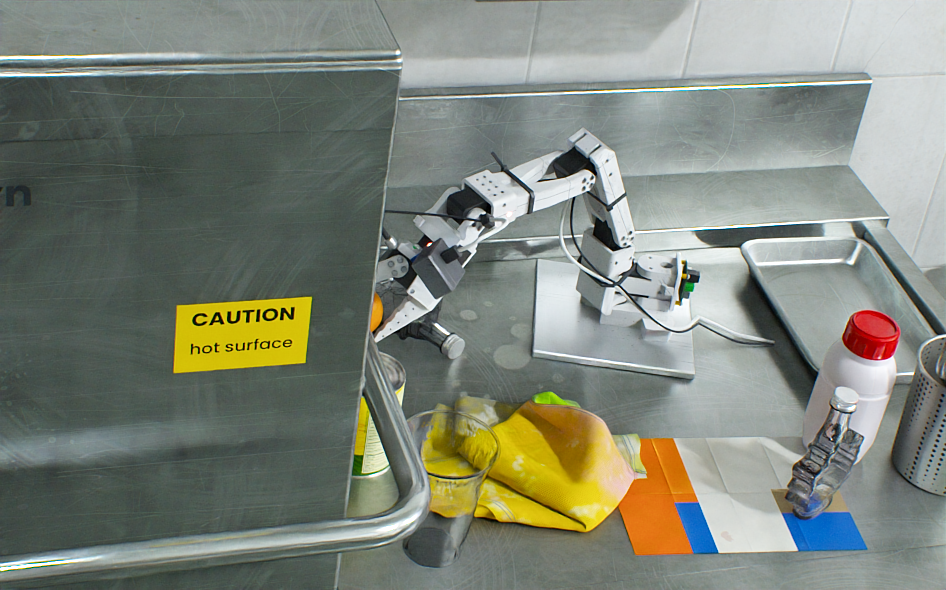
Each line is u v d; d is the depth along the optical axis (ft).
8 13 4.216
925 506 6.417
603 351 6.816
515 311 6.995
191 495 4.940
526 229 7.264
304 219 4.526
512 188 6.237
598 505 6.105
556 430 6.361
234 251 4.523
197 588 5.143
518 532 6.039
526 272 7.207
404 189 7.375
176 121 4.253
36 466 4.736
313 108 4.335
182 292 4.550
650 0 7.312
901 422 6.512
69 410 4.662
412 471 5.064
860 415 6.354
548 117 7.404
